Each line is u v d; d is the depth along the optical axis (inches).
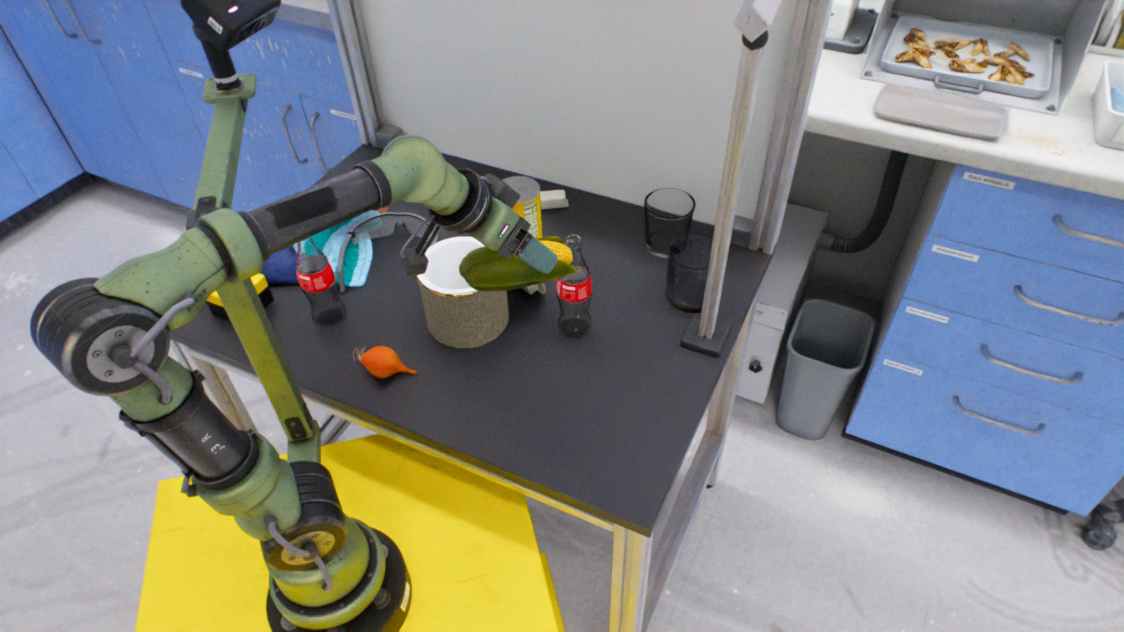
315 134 72.53
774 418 75.31
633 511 36.21
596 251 50.07
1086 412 55.94
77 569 65.35
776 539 65.99
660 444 38.94
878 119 48.56
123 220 100.66
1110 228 46.57
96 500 70.17
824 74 52.96
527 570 38.53
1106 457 57.76
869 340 66.69
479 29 49.80
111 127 91.18
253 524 28.71
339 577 32.36
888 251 80.72
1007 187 47.73
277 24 66.85
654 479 37.45
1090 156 45.06
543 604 37.26
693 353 43.40
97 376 21.53
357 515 40.98
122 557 66.04
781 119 42.81
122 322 21.54
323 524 30.01
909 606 61.60
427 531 40.21
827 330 72.11
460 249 44.55
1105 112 45.16
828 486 69.64
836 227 81.68
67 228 99.63
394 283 48.19
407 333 44.99
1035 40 54.33
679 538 56.80
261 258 24.41
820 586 62.91
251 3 33.95
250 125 78.33
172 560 39.35
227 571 38.85
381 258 49.98
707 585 63.13
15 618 62.43
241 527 29.13
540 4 46.58
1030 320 53.08
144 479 71.69
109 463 73.07
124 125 89.54
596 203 53.86
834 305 70.00
